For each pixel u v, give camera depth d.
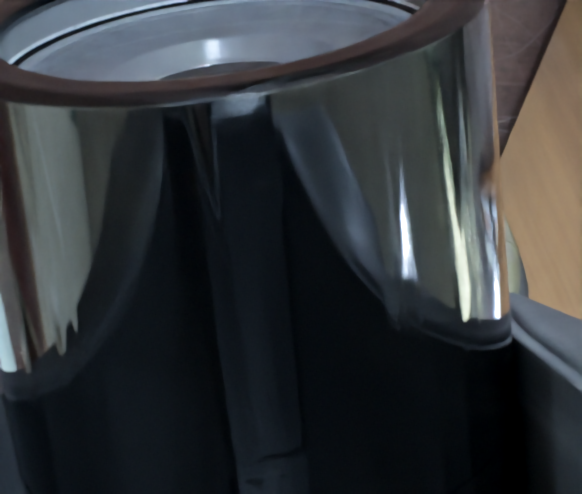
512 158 0.479
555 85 0.455
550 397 0.095
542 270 0.459
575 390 0.089
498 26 0.459
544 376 0.096
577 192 0.441
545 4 0.457
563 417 0.093
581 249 0.438
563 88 0.450
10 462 0.104
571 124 0.445
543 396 0.097
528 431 0.103
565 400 0.092
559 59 0.453
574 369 0.093
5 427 0.104
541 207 0.461
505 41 0.463
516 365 0.104
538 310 0.109
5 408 0.104
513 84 0.476
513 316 0.110
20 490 0.106
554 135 0.454
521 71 0.473
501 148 0.493
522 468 0.107
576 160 0.442
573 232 0.442
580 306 0.438
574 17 0.445
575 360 0.093
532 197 0.466
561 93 0.451
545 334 0.101
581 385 0.089
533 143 0.467
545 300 0.457
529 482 0.105
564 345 0.097
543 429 0.098
